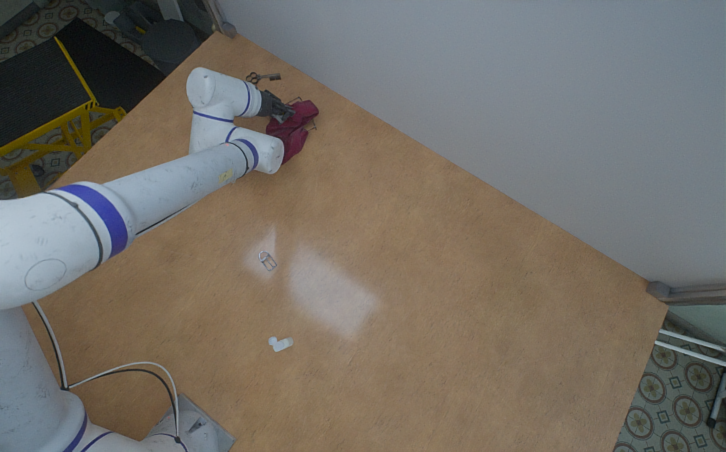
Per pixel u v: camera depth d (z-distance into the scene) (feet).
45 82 4.843
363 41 2.956
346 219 3.495
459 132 3.203
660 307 3.274
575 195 2.959
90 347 3.084
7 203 1.166
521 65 2.229
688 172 2.147
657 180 2.333
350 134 3.799
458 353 3.118
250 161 2.527
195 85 2.597
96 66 7.432
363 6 2.626
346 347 3.119
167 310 3.193
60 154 6.785
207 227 3.445
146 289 3.248
